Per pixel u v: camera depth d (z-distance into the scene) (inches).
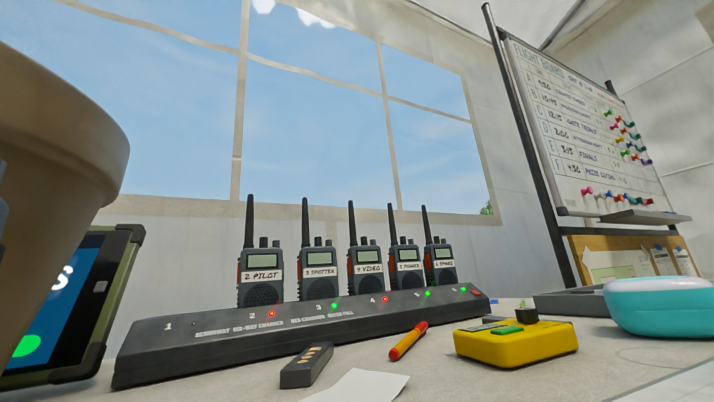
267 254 14.46
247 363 11.45
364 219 31.48
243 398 7.52
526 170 52.69
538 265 44.98
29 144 5.85
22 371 9.34
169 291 21.07
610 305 10.45
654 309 9.11
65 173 6.76
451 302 16.77
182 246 22.38
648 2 50.25
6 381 9.08
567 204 27.65
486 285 37.71
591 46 58.22
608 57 55.34
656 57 48.96
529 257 44.48
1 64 5.38
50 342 10.05
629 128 46.99
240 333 11.41
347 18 41.01
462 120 47.52
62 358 9.88
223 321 11.81
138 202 21.72
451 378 7.48
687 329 8.64
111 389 9.62
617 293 9.92
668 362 7.10
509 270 41.03
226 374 10.09
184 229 22.82
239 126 27.72
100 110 7.36
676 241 40.58
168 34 27.15
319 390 7.56
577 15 62.11
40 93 5.94
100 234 13.22
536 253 45.75
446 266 19.77
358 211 31.46
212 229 23.76
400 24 47.50
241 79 29.46
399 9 48.92
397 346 9.99
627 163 40.67
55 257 7.10
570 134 33.69
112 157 7.98
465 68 53.61
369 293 16.41
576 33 60.73
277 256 14.66
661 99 47.93
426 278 19.99
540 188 27.76
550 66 37.80
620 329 10.99
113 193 8.80
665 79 47.69
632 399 5.35
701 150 43.58
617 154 39.78
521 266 42.74
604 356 8.03
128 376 9.44
